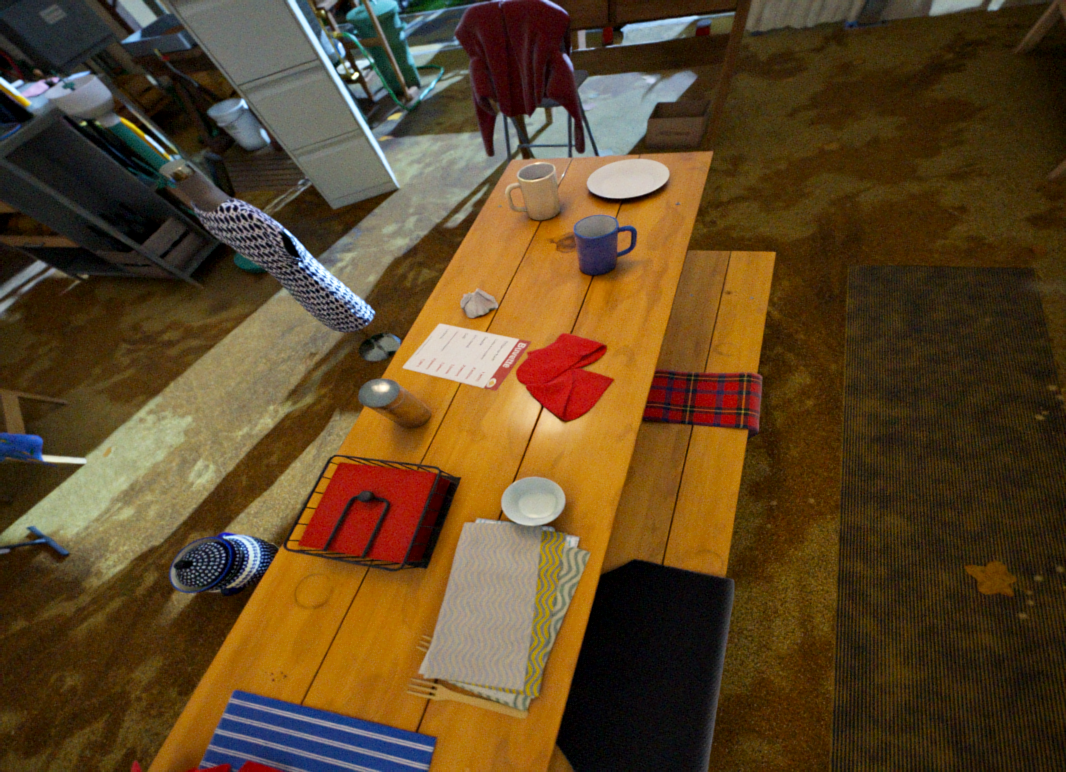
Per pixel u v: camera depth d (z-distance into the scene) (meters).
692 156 0.823
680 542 0.758
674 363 0.943
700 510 0.779
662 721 0.631
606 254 0.661
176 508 1.553
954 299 1.409
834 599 1.059
